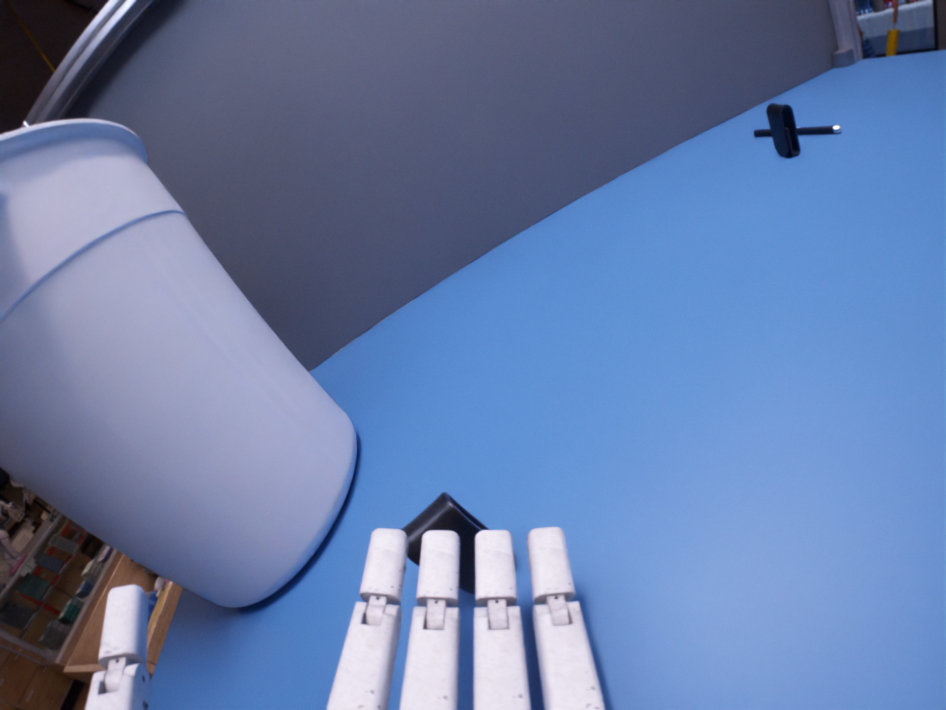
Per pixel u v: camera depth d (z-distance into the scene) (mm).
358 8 379
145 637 72
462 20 411
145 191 200
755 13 411
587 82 478
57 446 138
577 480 204
